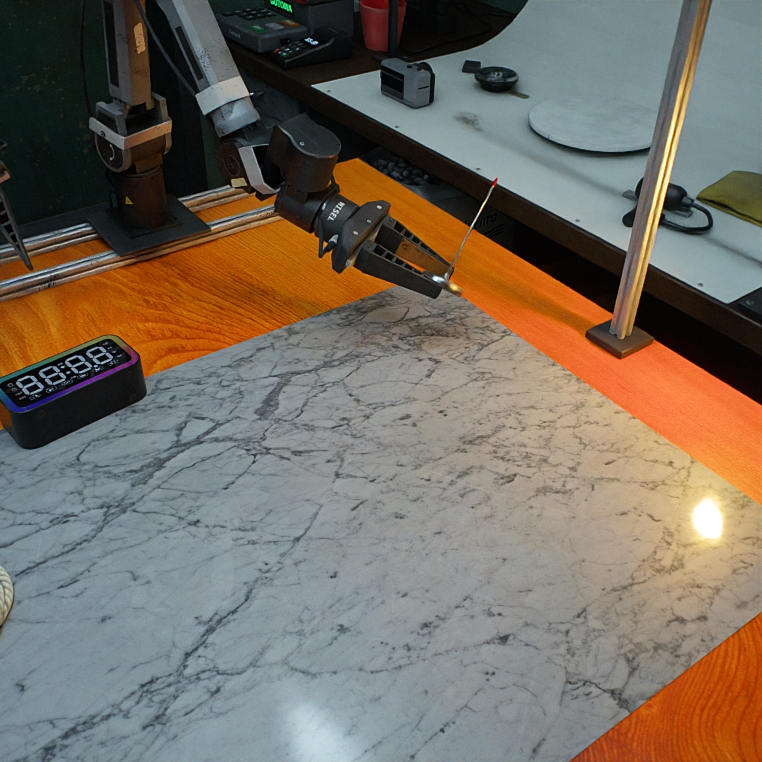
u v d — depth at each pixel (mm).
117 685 684
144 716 663
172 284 1163
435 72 1825
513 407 968
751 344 1105
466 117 1624
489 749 647
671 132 897
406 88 1644
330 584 767
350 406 964
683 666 707
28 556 786
